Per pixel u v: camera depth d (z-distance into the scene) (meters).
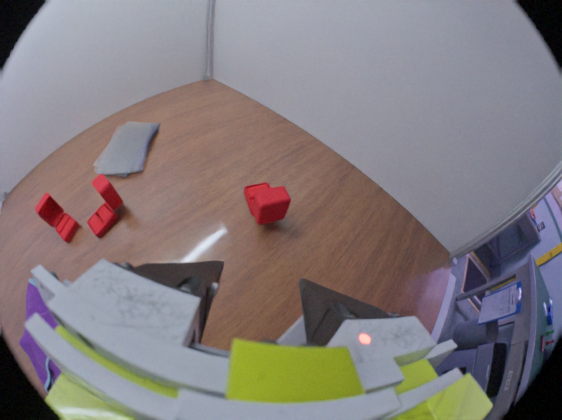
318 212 0.367
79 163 0.329
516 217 0.182
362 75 0.324
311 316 0.092
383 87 0.309
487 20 0.078
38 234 0.194
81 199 0.278
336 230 0.350
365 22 0.242
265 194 0.275
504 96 0.134
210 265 0.101
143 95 0.523
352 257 0.322
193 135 0.443
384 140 0.375
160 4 0.307
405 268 0.323
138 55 0.399
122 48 0.336
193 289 0.063
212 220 0.320
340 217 0.369
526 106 0.104
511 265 0.941
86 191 0.292
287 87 0.478
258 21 0.388
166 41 0.435
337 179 0.430
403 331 0.057
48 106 0.235
